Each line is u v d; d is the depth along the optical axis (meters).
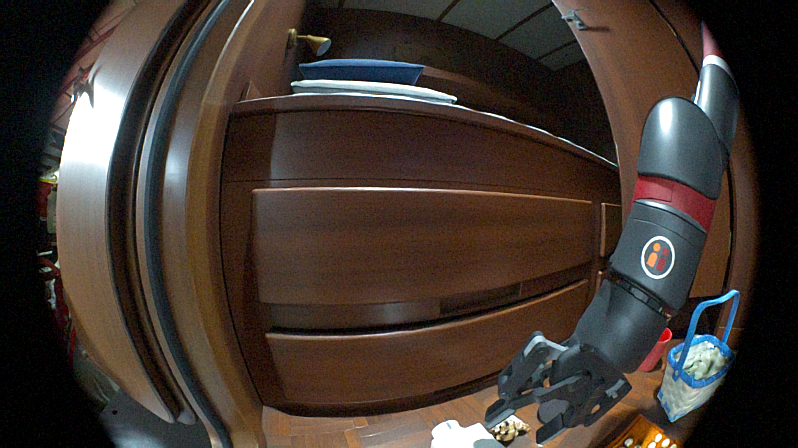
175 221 0.132
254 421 0.162
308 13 0.648
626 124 0.300
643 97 0.231
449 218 0.298
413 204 0.286
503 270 0.323
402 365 0.284
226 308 0.233
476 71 1.181
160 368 0.106
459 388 0.336
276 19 0.291
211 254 0.211
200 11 0.109
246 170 0.251
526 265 0.336
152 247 0.109
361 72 0.454
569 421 0.083
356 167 0.288
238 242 0.249
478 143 0.333
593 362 0.085
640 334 0.055
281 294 0.246
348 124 0.285
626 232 0.077
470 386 0.340
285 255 0.248
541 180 0.370
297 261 0.252
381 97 0.286
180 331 0.124
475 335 0.313
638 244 0.064
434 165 0.315
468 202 0.305
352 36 0.987
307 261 0.255
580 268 0.414
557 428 0.087
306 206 0.254
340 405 0.279
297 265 0.252
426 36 1.099
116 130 0.070
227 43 0.138
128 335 0.074
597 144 1.206
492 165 0.339
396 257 0.281
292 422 0.224
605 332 0.078
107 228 0.073
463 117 0.317
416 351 0.289
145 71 0.081
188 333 0.129
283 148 0.264
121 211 0.100
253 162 0.253
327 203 0.261
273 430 0.191
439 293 0.296
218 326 0.176
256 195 0.238
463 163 0.326
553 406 0.213
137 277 0.111
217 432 0.104
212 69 0.136
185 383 0.105
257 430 0.155
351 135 0.286
